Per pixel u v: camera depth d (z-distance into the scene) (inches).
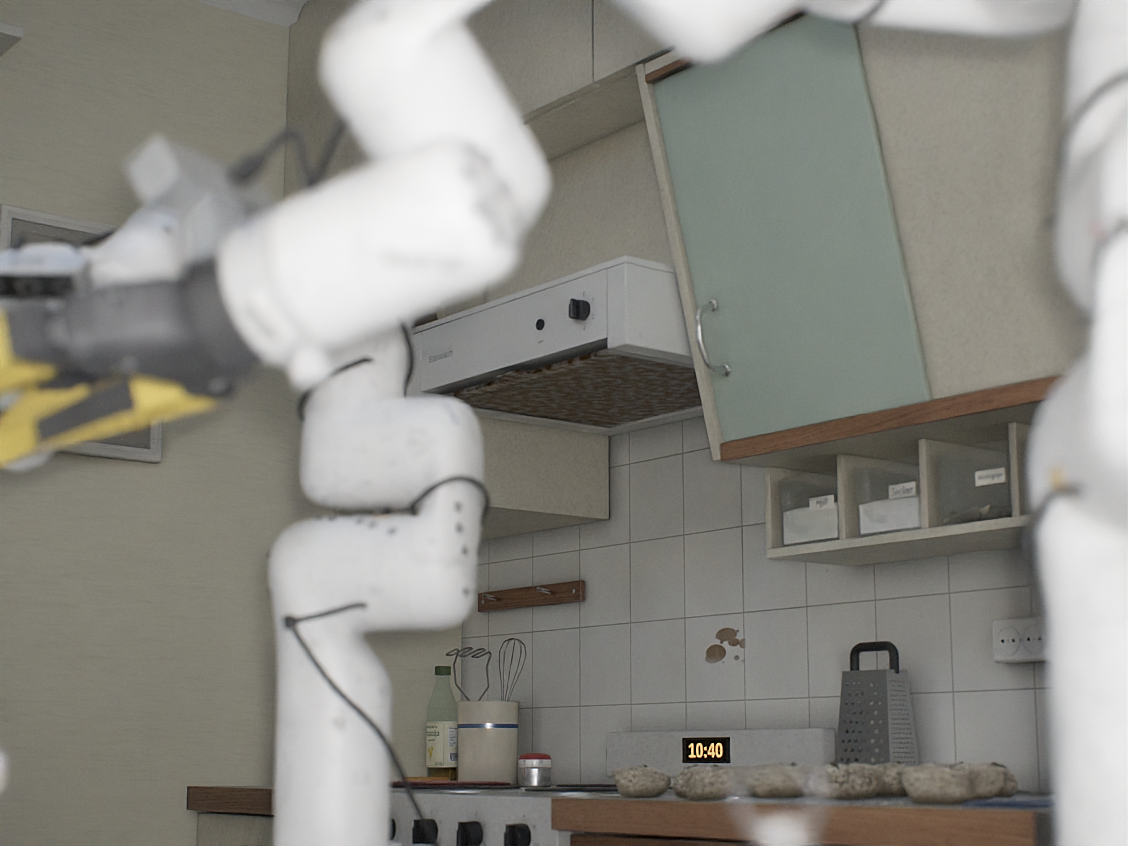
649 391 115.04
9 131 124.99
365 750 54.89
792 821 20.72
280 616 55.90
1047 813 68.05
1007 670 99.88
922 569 105.74
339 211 31.96
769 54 96.89
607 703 127.53
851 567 110.31
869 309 93.73
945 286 90.35
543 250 120.54
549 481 126.59
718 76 100.08
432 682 140.82
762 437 100.66
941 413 90.38
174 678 126.74
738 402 102.15
